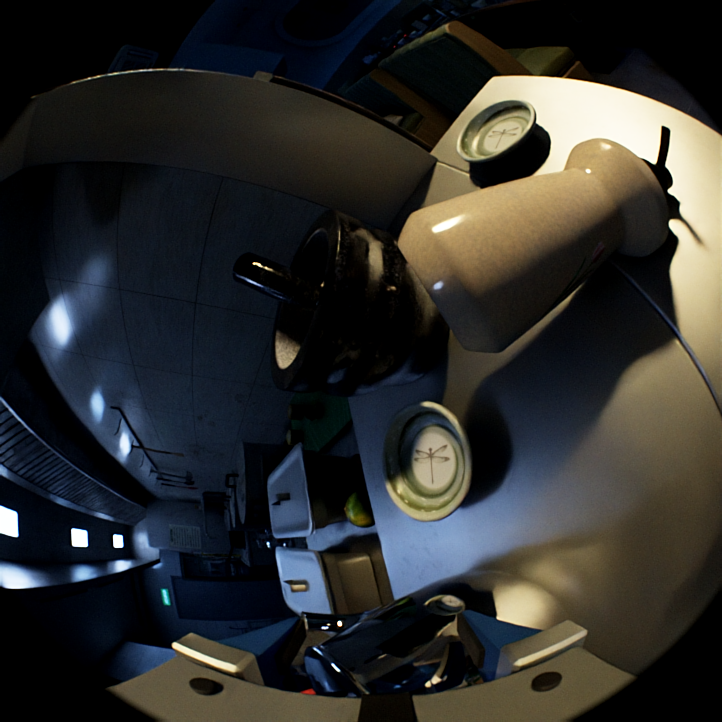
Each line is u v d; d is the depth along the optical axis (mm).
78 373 542
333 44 2047
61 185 164
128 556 1808
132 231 325
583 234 65
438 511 160
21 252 131
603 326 105
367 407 297
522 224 69
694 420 50
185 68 1235
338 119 197
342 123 202
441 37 385
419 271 86
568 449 112
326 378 173
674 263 62
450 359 205
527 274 73
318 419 608
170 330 543
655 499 58
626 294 92
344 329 151
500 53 377
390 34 1885
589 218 63
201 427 968
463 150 187
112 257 344
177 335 562
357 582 319
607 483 86
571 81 77
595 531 80
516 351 154
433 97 1172
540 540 106
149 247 366
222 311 544
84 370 542
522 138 126
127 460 1201
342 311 146
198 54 1098
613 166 50
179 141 165
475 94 832
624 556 58
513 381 153
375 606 297
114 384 635
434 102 1246
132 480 1620
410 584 177
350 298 146
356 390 196
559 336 129
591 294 112
